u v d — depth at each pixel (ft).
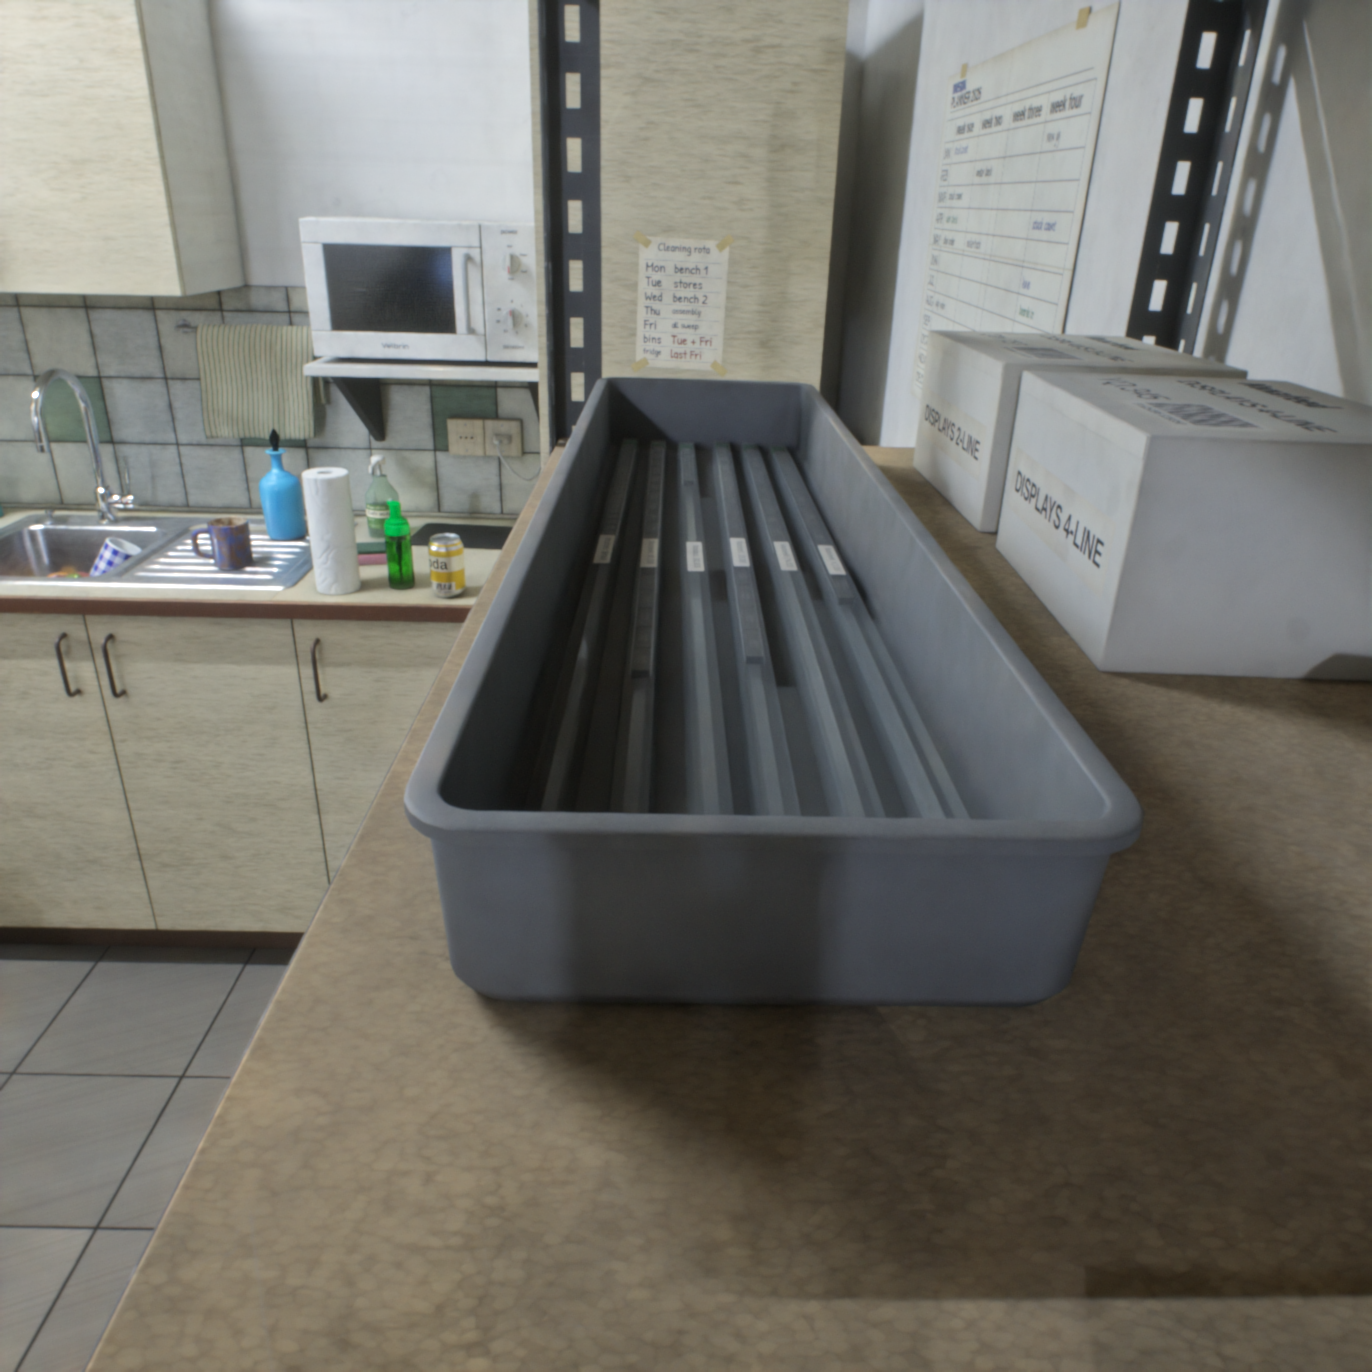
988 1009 0.725
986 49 4.159
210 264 6.863
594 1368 0.491
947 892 0.664
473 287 6.468
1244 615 1.242
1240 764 1.069
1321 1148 0.621
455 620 6.402
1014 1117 0.637
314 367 6.545
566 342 2.403
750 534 1.734
